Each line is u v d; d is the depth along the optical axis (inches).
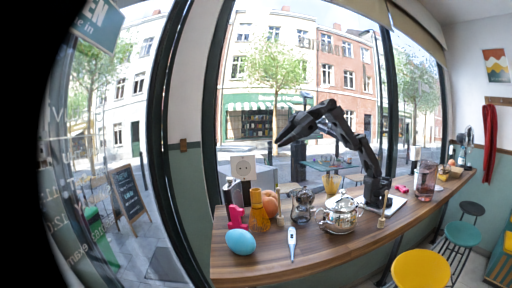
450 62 47.48
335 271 37.18
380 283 40.94
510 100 24.05
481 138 41.26
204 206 22.65
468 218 46.31
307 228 17.51
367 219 18.96
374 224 17.68
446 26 40.58
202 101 20.85
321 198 25.69
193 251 22.22
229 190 15.96
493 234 31.60
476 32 27.65
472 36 30.55
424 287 15.48
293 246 13.84
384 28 32.68
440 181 30.86
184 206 21.09
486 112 34.89
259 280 10.32
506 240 20.12
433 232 64.32
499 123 31.55
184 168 20.55
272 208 18.32
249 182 21.76
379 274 46.58
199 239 22.66
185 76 18.03
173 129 18.85
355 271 40.91
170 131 18.66
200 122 20.79
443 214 53.30
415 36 35.53
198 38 17.17
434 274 17.37
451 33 40.03
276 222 18.51
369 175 20.63
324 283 36.70
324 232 16.73
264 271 10.73
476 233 22.72
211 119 22.01
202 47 18.00
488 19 18.82
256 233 15.96
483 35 25.19
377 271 46.46
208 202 23.25
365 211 21.04
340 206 15.81
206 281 23.78
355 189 29.31
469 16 25.39
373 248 14.98
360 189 29.23
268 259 12.23
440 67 48.54
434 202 21.15
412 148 36.19
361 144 18.41
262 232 16.26
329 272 36.35
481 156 41.89
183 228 21.33
